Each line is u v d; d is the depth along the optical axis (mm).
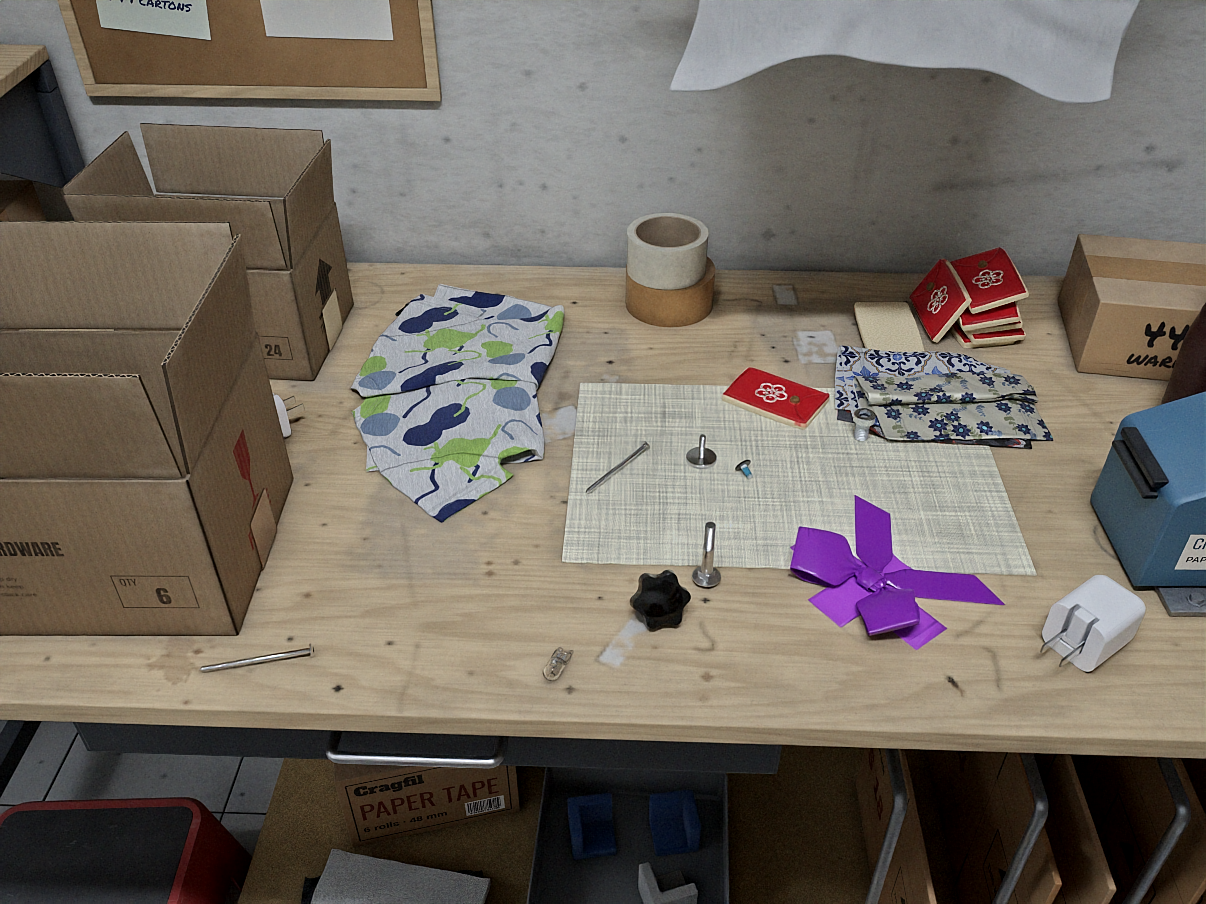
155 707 825
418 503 1001
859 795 1568
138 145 1281
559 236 1336
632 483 1022
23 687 838
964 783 1445
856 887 1472
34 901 1392
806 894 1465
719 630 883
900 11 829
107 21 1180
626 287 1250
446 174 1290
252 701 828
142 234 868
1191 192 1268
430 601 908
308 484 1024
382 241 1350
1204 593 906
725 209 1305
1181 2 1134
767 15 835
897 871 1332
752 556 947
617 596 912
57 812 1491
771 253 1340
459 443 1054
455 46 1193
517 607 903
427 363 1165
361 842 1514
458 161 1279
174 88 1224
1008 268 1197
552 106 1232
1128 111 1210
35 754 1823
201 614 860
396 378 1132
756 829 1540
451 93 1227
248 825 1720
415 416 1097
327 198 1154
